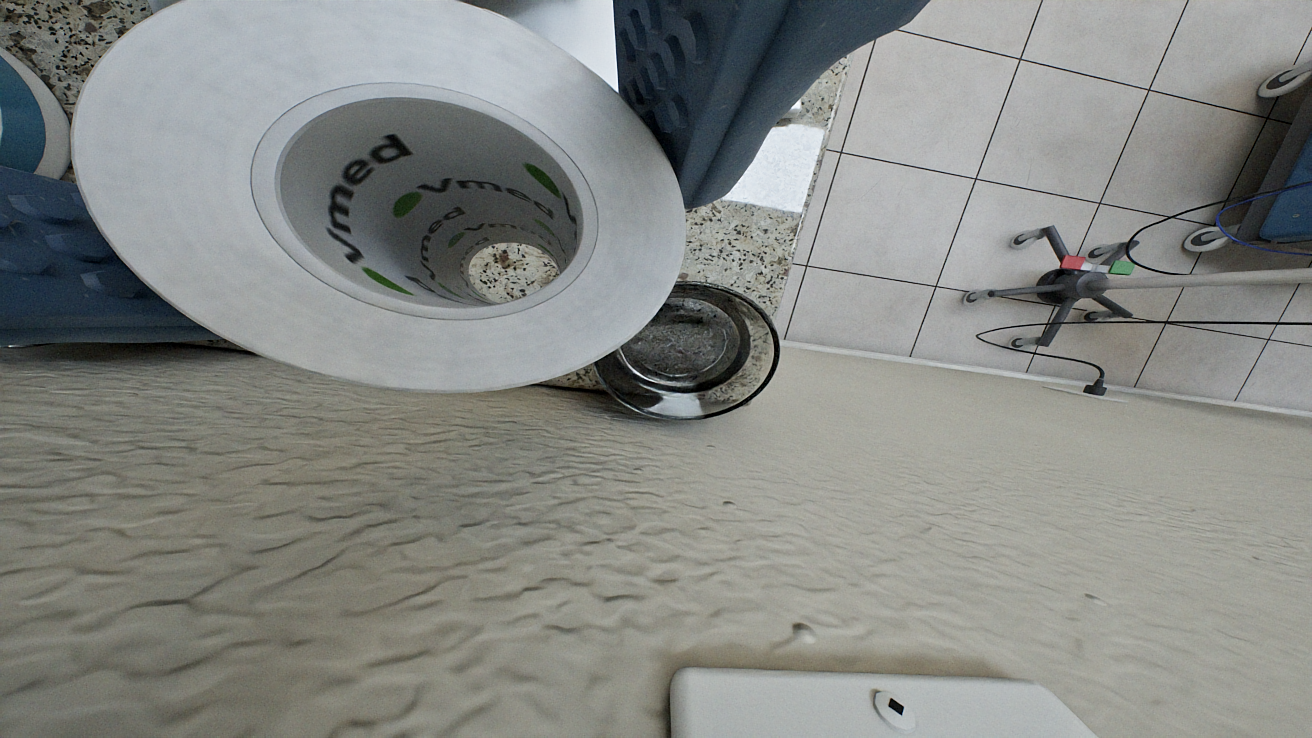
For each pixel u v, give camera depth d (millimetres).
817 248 1139
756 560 103
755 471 162
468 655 66
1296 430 699
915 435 263
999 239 1179
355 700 57
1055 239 1066
